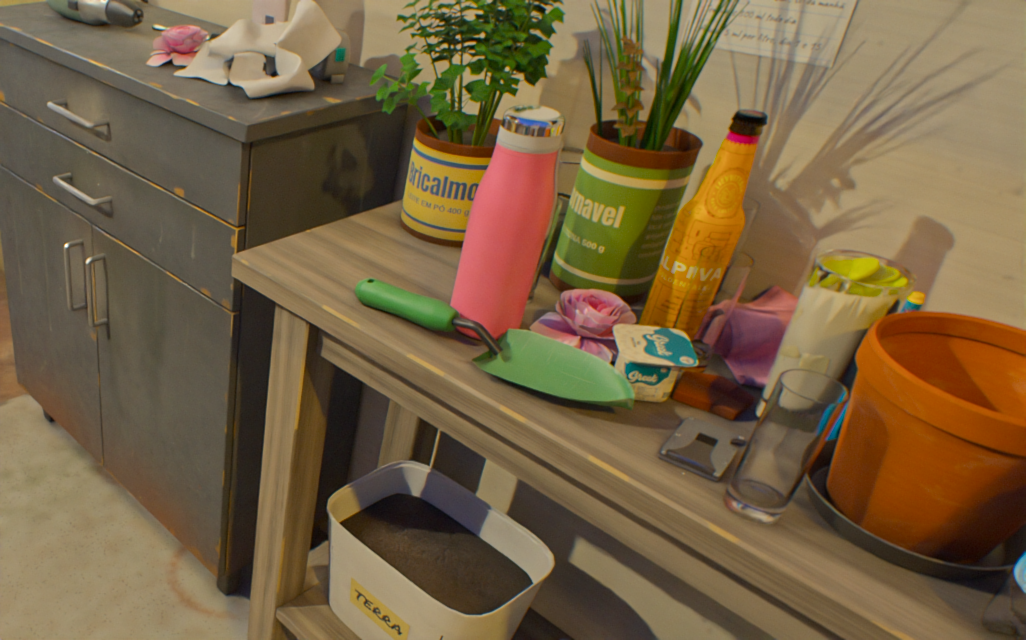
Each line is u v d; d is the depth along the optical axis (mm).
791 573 624
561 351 818
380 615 1199
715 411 776
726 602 735
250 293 1235
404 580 1116
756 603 714
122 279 1461
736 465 720
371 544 1230
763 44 882
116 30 1466
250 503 1490
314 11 1165
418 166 1043
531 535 1186
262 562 1300
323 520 1670
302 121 1115
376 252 1045
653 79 981
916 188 822
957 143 786
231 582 1628
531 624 1297
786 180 908
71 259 1593
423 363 845
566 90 1066
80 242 1529
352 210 1282
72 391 1795
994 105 756
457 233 1047
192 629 1582
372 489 1301
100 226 1462
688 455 714
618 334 791
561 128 765
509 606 1103
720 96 931
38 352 1875
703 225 798
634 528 783
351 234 1087
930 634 577
